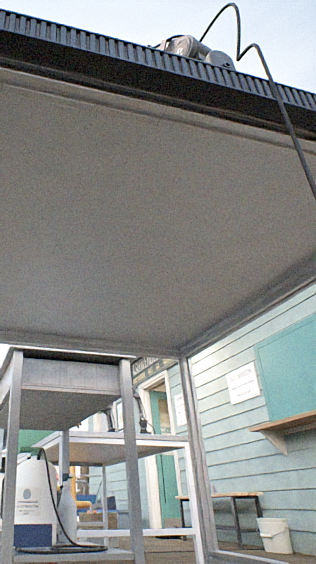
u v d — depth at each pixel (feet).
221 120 1.889
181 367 4.835
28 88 1.755
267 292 3.607
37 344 4.465
